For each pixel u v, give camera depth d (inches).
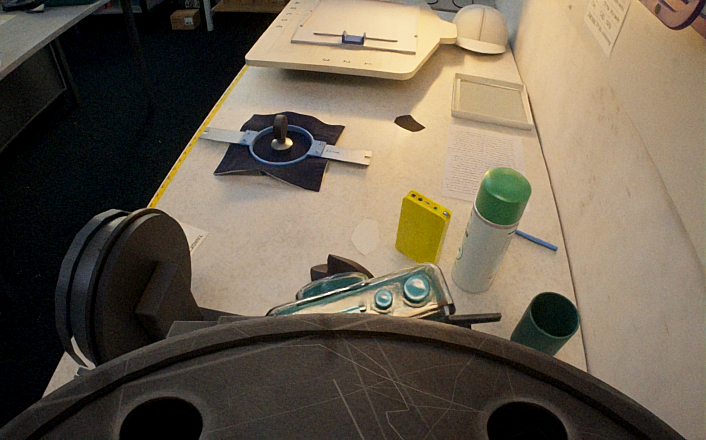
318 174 31.29
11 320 57.74
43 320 58.55
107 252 14.72
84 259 14.95
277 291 24.73
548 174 33.74
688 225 14.69
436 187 31.44
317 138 34.06
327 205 29.68
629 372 17.86
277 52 39.78
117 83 108.52
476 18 46.85
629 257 19.80
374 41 41.54
